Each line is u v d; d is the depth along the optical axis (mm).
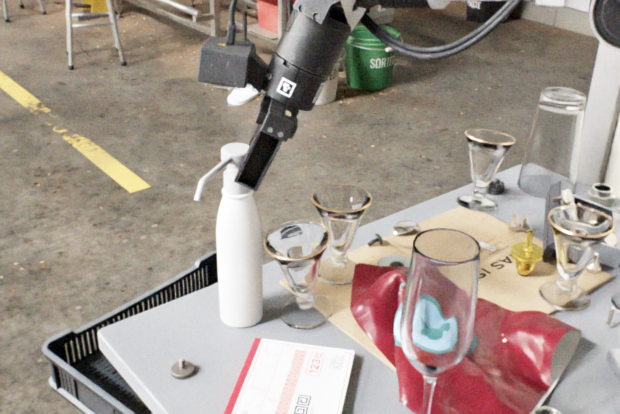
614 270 947
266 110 698
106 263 2268
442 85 3809
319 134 3201
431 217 1059
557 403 731
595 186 1110
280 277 915
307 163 2938
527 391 730
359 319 823
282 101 703
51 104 3444
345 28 686
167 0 4024
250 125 3273
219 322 833
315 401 710
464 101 3606
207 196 2671
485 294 883
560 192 1034
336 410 700
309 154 3014
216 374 757
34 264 2254
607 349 806
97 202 2612
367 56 3621
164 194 2677
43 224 2468
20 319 2014
